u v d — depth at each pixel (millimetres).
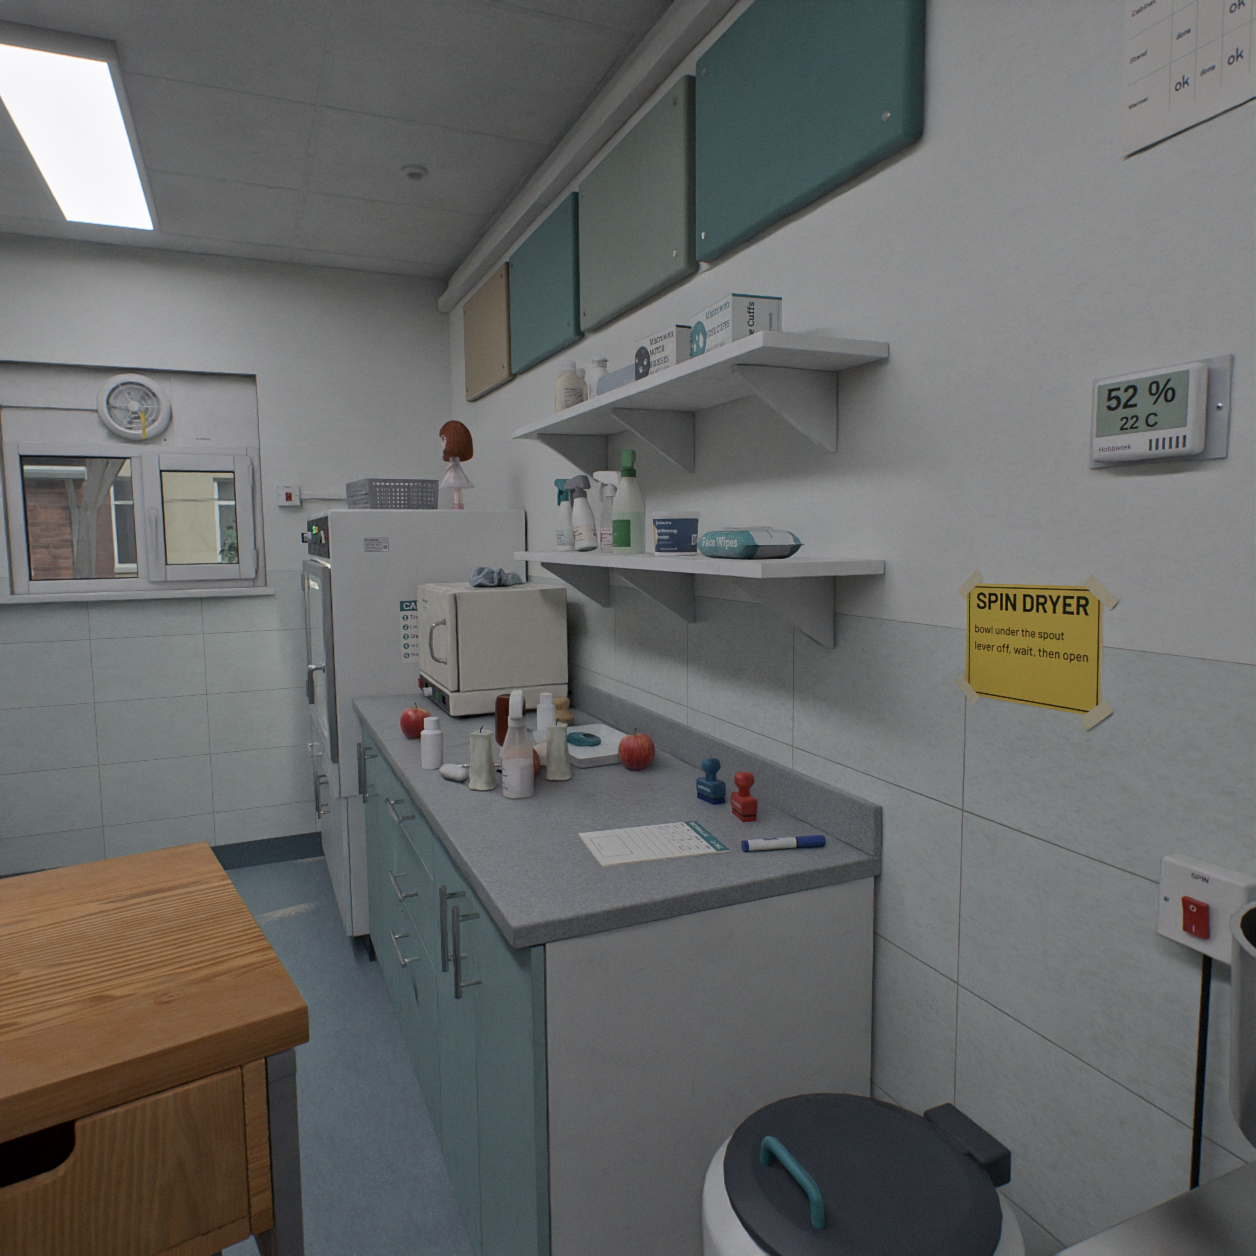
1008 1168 1012
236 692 3608
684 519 1654
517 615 2421
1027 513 1071
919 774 1267
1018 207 1062
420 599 2696
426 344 3792
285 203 2911
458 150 2527
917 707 1264
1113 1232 722
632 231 1986
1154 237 908
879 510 1318
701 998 1248
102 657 3406
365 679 2752
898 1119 1065
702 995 1248
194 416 3524
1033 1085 1105
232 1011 734
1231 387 846
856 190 1331
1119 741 973
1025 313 1060
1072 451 1010
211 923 903
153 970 806
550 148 2514
